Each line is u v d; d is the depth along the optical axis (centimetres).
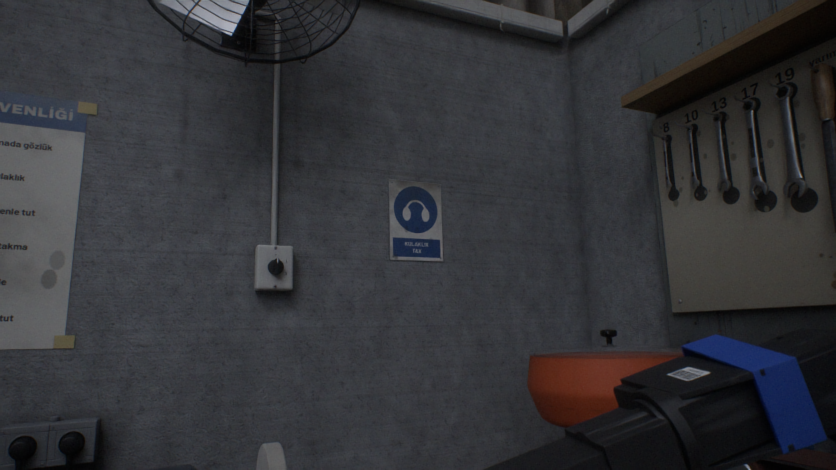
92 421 97.4
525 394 141.6
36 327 100.6
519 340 143.7
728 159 112.1
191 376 109.9
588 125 159.1
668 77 114.3
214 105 121.2
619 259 145.4
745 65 107.5
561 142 161.7
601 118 154.3
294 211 124.5
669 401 25.4
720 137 112.4
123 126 112.7
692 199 119.5
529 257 149.7
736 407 25.7
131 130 113.2
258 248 116.5
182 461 106.7
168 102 117.2
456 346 135.7
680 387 26.5
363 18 140.9
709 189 115.8
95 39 113.4
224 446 110.2
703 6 121.3
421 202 138.4
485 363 138.3
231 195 119.3
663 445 24.2
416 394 129.2
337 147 131.7
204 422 109.5
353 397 122.8
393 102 140.3
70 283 104.1
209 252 115.4
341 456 119.5
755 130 107.2
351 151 133.0
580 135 162.1
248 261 118.4
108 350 104.8
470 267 141.3
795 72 100.8
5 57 106.2
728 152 112.2
